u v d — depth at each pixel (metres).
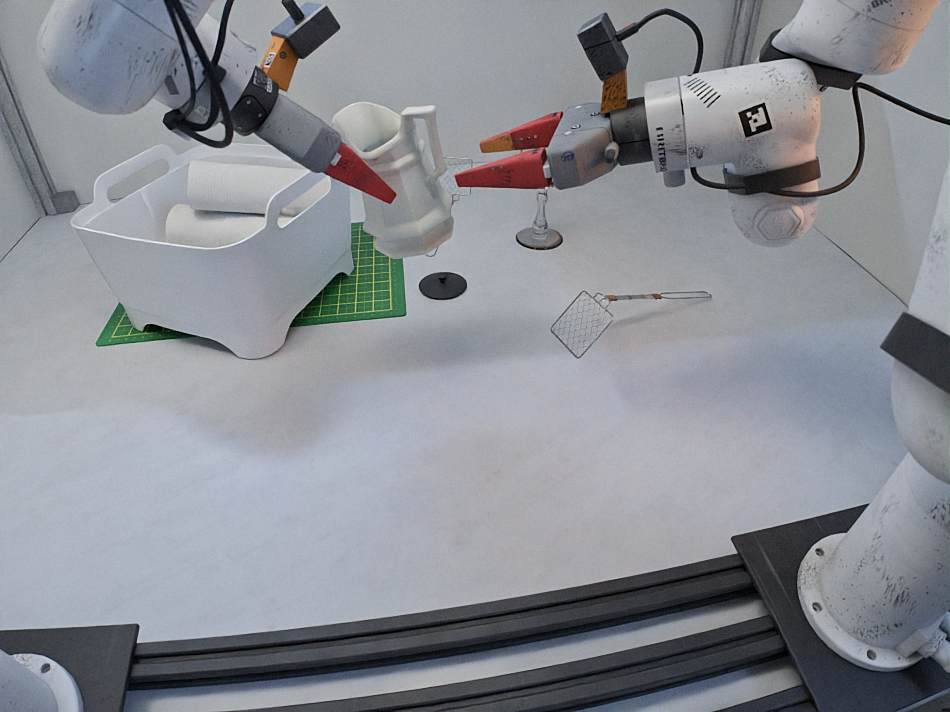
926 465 0.244
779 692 0.379
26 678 0.327
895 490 0.344
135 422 0.629
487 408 0.651
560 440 0.613
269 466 0.584
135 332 0.758
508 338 0.749
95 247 0.655
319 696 0.410
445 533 0.525
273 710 0.374
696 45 1.120
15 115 0.931
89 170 1.067
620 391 0.672
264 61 0.424
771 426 0.626
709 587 0.448
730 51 1.123
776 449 0.599
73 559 0.490
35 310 0.808
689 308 0.803
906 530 0.328
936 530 0.307
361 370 0.701
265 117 0.419
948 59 0.662
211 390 0.672
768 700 0.375
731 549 0.507
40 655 0.376
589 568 0.496
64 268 0.904
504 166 0.452
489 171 0.463
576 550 0.511
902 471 0.341
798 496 0.551
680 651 0.408
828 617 0.405
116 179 0.721
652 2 1.051
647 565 0.497
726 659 0.401
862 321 0.783
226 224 0.755
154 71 0.295
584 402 0.658
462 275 0.867
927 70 0.702
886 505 0.351
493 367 0.705
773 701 0.374
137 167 0.750
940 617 0.364
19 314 0.800
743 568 0.465
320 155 0.424
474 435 0.619
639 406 0.652
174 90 0.367
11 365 0.706
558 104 1.164
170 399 0.659
